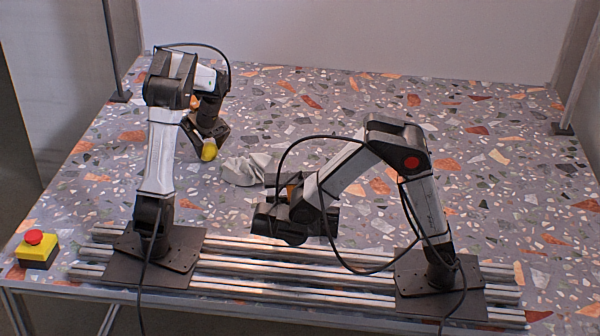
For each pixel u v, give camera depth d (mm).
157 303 1392
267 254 1446
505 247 1509
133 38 2453
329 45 2162
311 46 2172
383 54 2161
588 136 2295
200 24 2167
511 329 1309
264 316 1373
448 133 1906
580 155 1835
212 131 1661
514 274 1398
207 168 1723
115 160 1738
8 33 2489
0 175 3067
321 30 2131
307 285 1389
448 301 1318
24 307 1486
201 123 1645
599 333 1309
